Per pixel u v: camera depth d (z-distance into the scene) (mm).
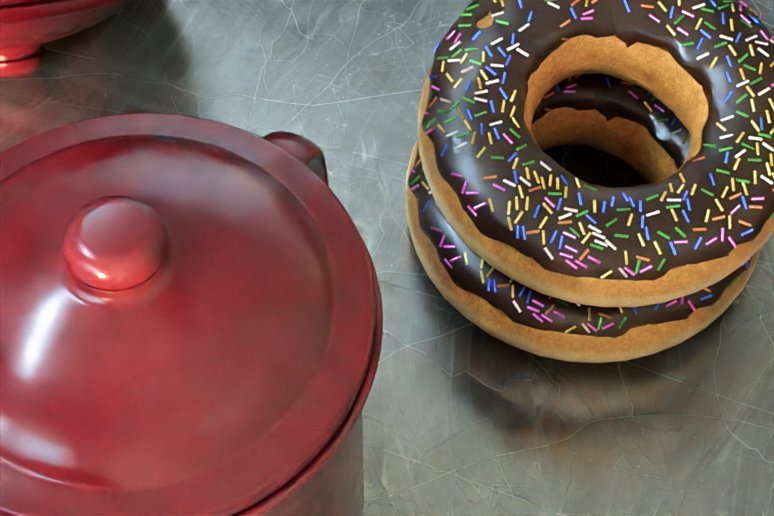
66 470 347
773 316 496
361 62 547
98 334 349
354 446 401
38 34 498
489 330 478
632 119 500
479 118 452
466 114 453
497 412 479
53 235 362
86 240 347
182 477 348
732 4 471
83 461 346
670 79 474
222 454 350
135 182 371
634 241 438
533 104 467
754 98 456
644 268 437
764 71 460
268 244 367
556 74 474
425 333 493
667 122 495
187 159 380
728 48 464
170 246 358
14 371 350
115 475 346
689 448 473
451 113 454
